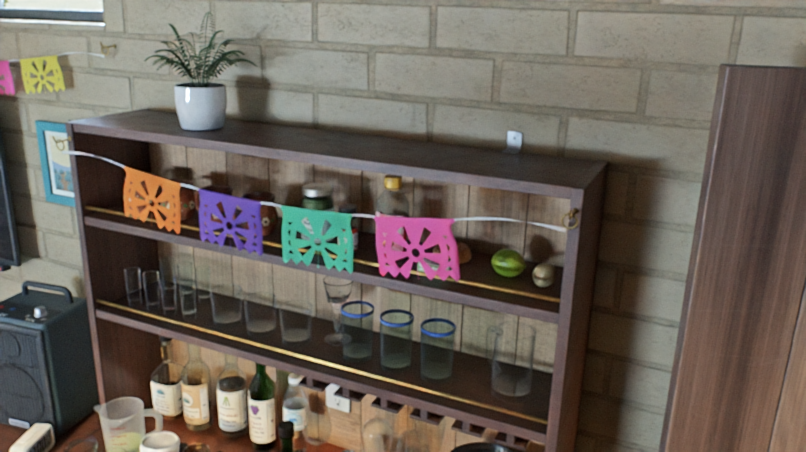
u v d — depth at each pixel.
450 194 1.559
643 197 1.395
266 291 1.870
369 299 1.731
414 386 1.456
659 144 1.356
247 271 1.880
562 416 1.344
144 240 1.954
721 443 1.174
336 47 1.607
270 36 1.672
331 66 1.623
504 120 1.478
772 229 1.056
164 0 1.780
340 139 1.548
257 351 1.633
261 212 1.611
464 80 1.493
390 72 1.563
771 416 1.147
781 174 1.030
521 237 1.513
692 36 1.281
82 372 2.049
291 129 1.651
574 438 1.565
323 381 1.551
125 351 1.949
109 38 1.895
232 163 1.803
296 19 1.629
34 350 1.900
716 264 1.084
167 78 1.848
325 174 1.688
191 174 1.874
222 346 1.659
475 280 1.407
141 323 1.762
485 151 1.461
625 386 1.519
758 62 1.245
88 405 2.089
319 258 1.505
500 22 1.426
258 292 1.883
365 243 1.604
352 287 1.744
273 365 1.604
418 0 1.492
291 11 1.630
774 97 1.000
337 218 1.374
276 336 1.708
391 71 1.561
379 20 1.540
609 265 1.466
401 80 1.556
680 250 1.393
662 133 1.349
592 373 1.546
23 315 1.936
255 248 1.488
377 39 1.554
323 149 1.442
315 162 1.405
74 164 1.706
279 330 1.739
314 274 1.784
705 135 1.316
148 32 1.830
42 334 1.887
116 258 1.869
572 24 1.369
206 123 1.604
